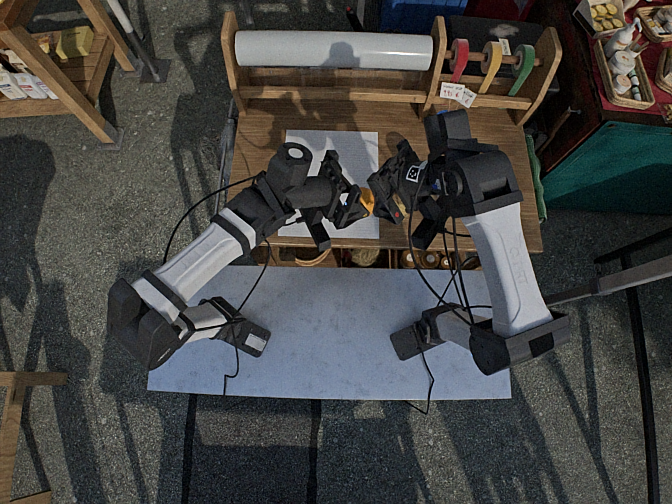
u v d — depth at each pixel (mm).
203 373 850
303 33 856
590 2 1160
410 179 572
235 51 861
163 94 2038
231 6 2253
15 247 1757
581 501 1424
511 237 437
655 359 1605
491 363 478
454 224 497
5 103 1677
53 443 1482
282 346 871
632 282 853
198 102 2019
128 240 1772
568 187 1502
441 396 838
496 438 1512
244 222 545
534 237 944
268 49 858
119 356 1606
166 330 467
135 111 2004
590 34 1164
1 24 1096
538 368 1600
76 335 1630
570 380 1583
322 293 909
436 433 1521
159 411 1538
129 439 1499
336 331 882
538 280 1724
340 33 857
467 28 1281
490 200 435
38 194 1848
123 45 1930
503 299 444
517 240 437
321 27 2193
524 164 1009
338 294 909
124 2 2283
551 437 1510
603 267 1744
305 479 1464
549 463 1477
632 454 1477
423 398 836
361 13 1681
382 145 1022
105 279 1712
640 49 1071
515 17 1515
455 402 1559
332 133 1032
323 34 855
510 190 442
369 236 941
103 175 1881
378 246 934
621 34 1031
